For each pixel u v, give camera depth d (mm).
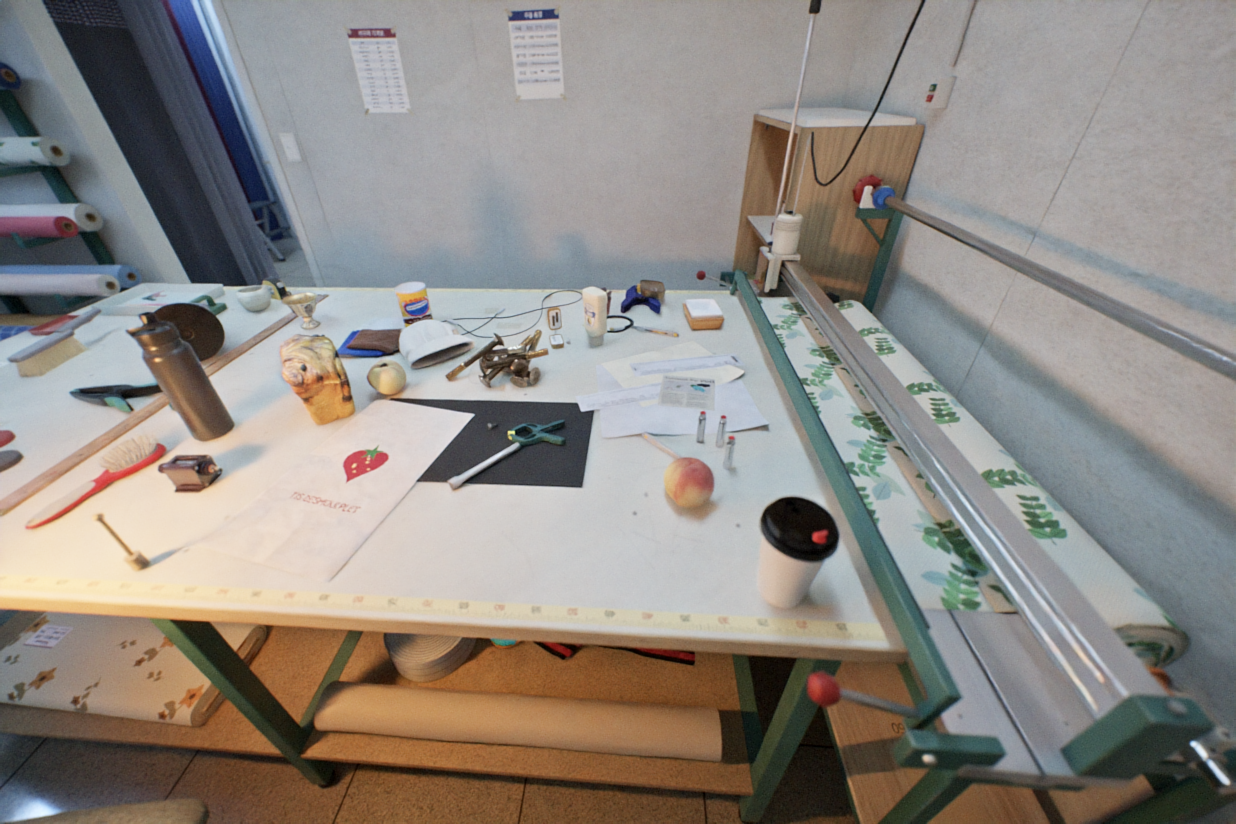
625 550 709
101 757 1227
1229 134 676
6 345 1339
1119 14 838
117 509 800
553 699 1051
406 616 627
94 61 2386
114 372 1196
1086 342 883
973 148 1198
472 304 1523
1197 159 714
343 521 765
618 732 996
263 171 5108
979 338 1160
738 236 2292
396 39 1973
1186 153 729
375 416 1004
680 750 983
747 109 2022
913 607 531
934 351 1335
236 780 1180
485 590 657
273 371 1184
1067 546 710
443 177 2266
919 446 752
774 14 1840
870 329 1333
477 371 1164
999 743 469
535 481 831
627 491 811
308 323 1389
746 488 812
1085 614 495
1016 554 559
